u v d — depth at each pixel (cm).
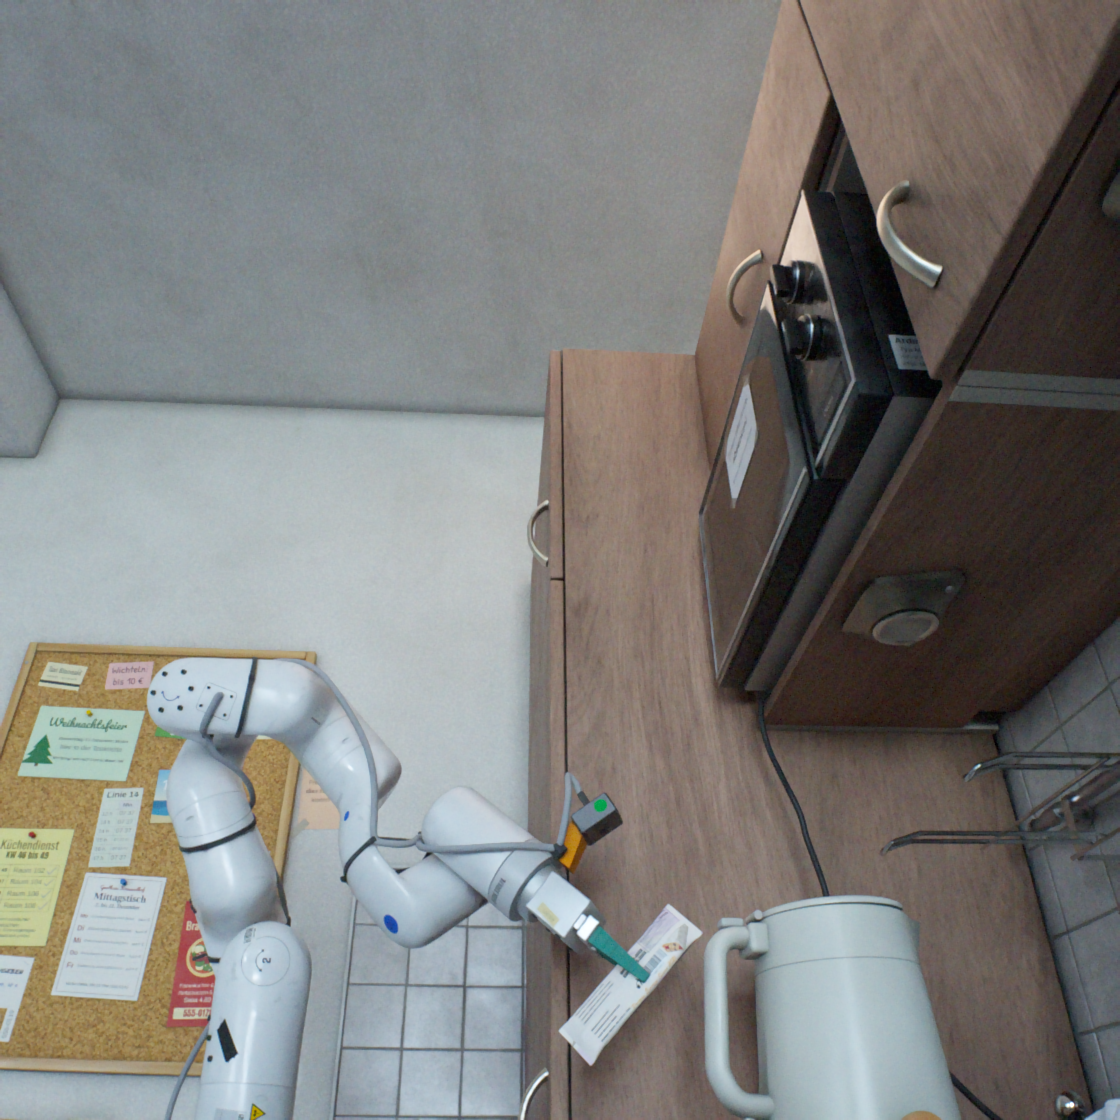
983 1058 96.8
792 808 111.5
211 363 224.3
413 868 94.7
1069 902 101.5
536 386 231.4
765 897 105.2
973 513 80.6
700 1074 94.4
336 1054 153.8
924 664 103.1
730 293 118.8
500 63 165.1
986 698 110.3
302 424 233.7
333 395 233.5
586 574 128.8
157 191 185.6
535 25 159.6
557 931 83.4
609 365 152.6
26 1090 147.9
